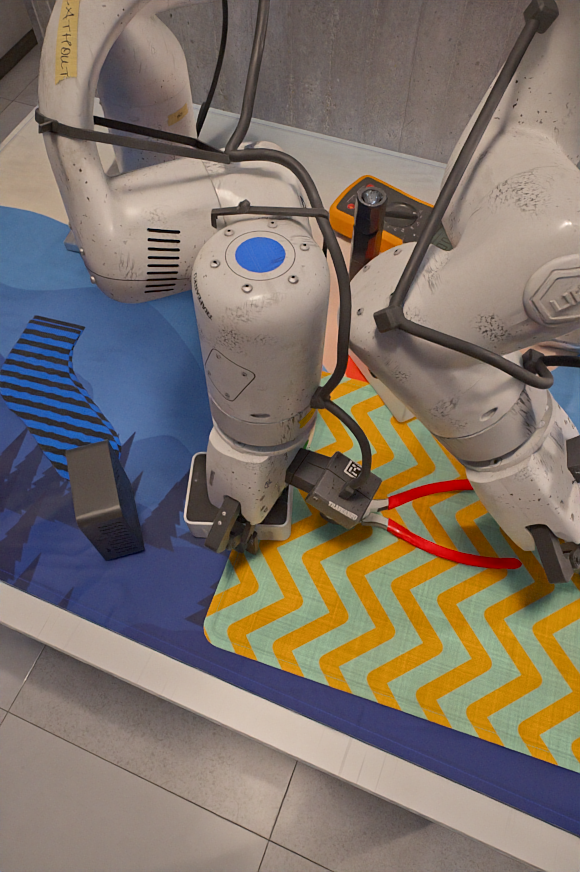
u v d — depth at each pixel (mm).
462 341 322
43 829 1229
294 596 553
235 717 511
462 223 342
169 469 618
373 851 1200
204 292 324
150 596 558
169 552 577
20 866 1201
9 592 565
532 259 293
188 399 658
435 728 501
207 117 886
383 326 323
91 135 314
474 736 497
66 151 318
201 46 824
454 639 531
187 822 1230
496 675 517
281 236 335
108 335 701
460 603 546
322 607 547
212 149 371
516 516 429
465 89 739
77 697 1346
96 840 1218
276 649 531
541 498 412
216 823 1228
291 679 521
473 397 365
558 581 439
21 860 1205
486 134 360
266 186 359
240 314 317
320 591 554
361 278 368
